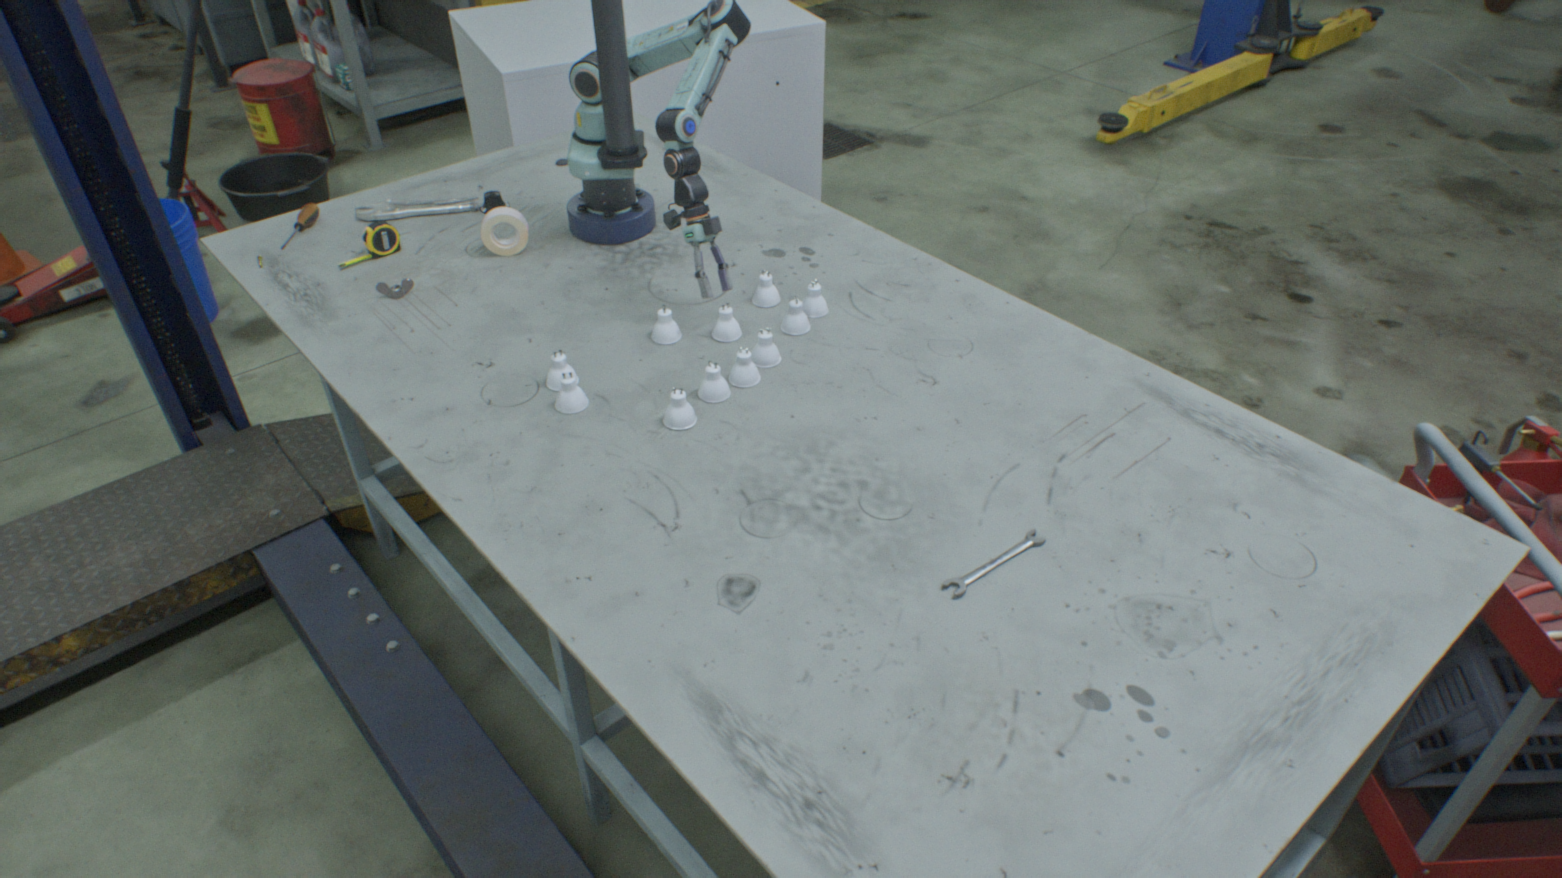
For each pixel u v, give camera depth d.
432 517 2.713
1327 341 3.365
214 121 4.900
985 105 5.032
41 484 2.823
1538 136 4.704
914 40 5.825
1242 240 3.920
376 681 2.082
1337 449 2.925
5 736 2.180
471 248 1.949
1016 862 0.978
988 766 1.060
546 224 2.026
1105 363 1.638
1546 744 1.872
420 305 1.785
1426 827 1.815
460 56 3.150
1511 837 1.799
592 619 1.219
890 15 6.201
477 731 1.987
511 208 1.898
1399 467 2.861
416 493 2.620
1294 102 5.050
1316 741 1.083
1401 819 1.827
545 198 2.119
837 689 1.138
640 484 1.411
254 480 2.565
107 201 2.358
